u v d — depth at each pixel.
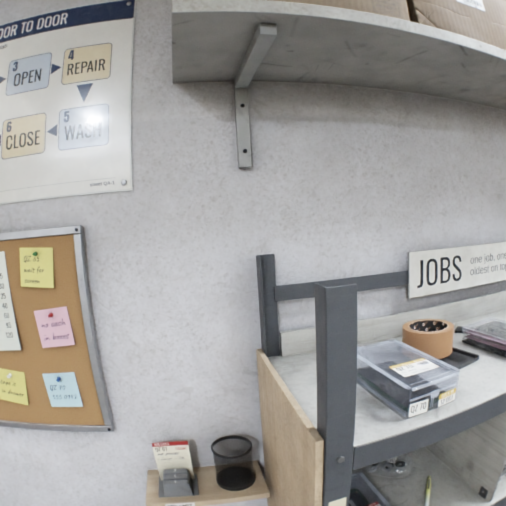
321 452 0.398
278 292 0.739
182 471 0.684
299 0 0.467
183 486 0.642
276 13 0.448
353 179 0.789
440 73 0.659
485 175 0.865
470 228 0.862
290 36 0.525
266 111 0.744
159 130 0.706
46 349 0.668
